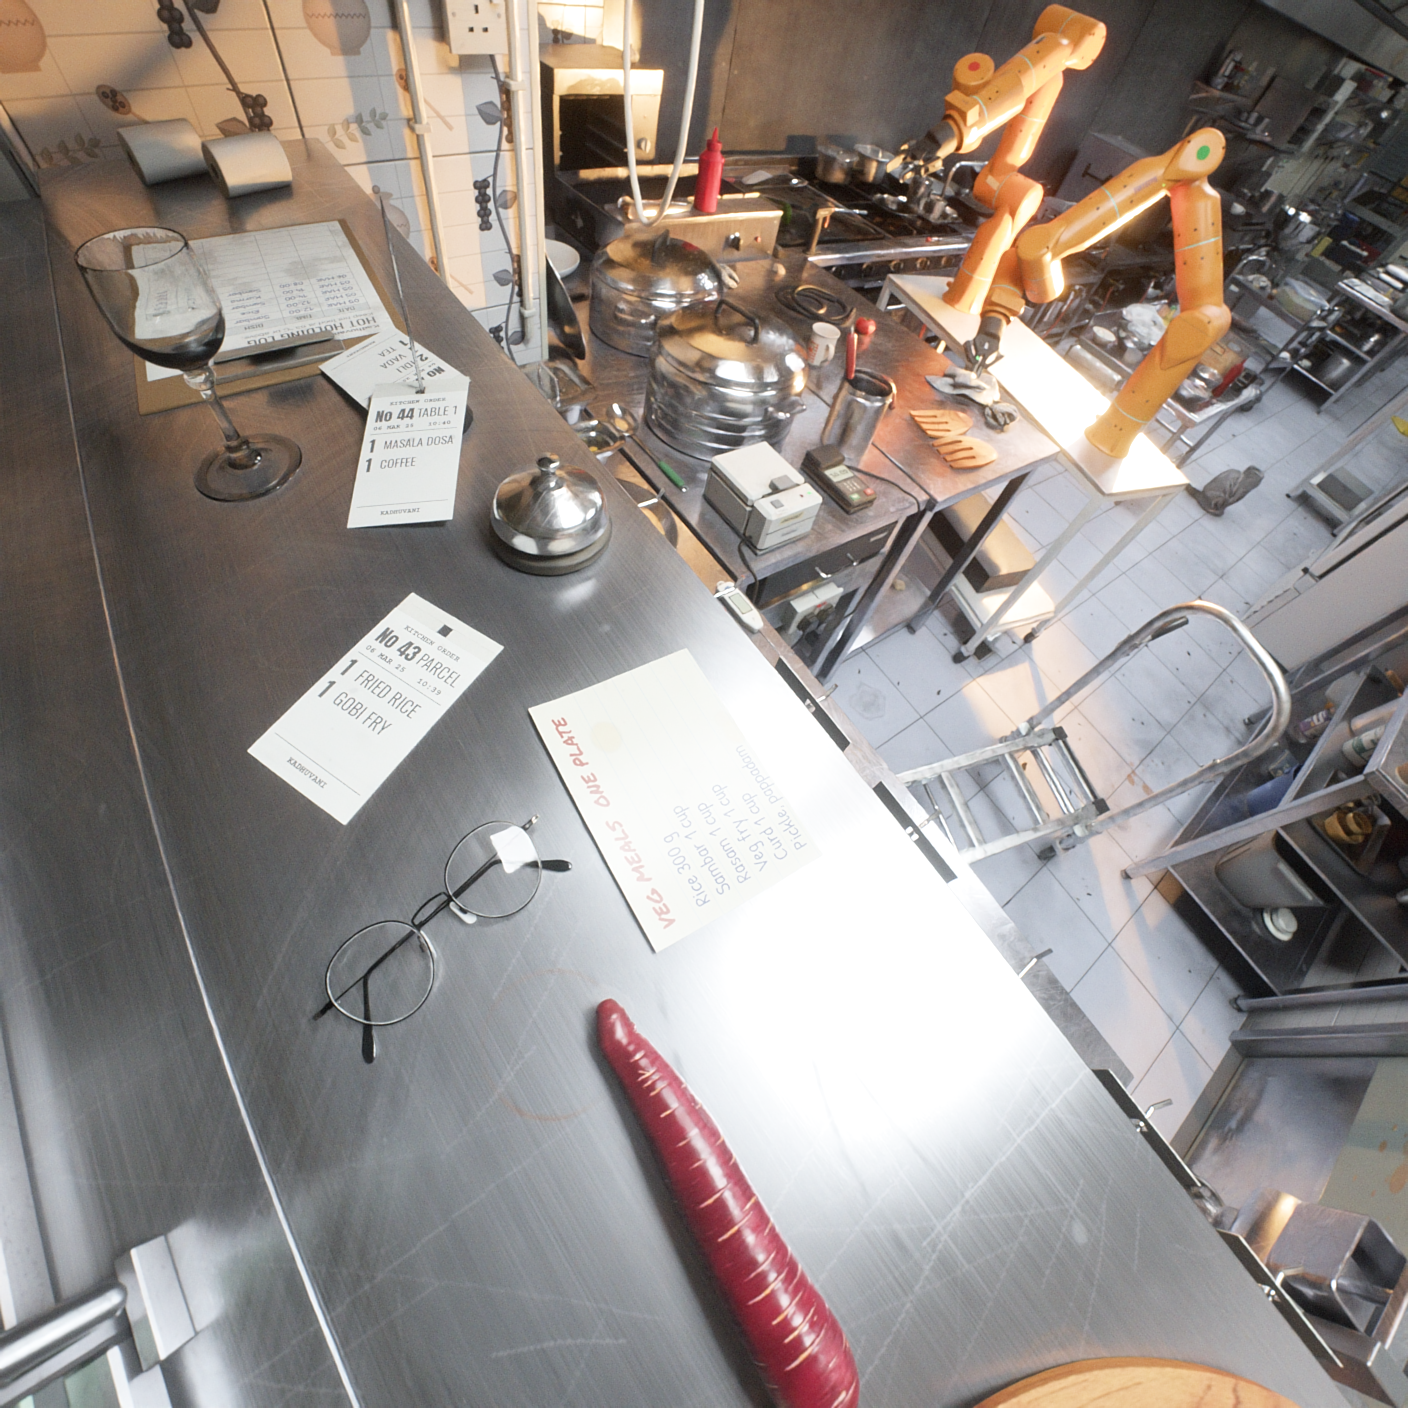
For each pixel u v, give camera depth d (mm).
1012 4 2499
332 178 674
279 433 428
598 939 289
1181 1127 1573
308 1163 223
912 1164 257
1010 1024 295
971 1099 275
